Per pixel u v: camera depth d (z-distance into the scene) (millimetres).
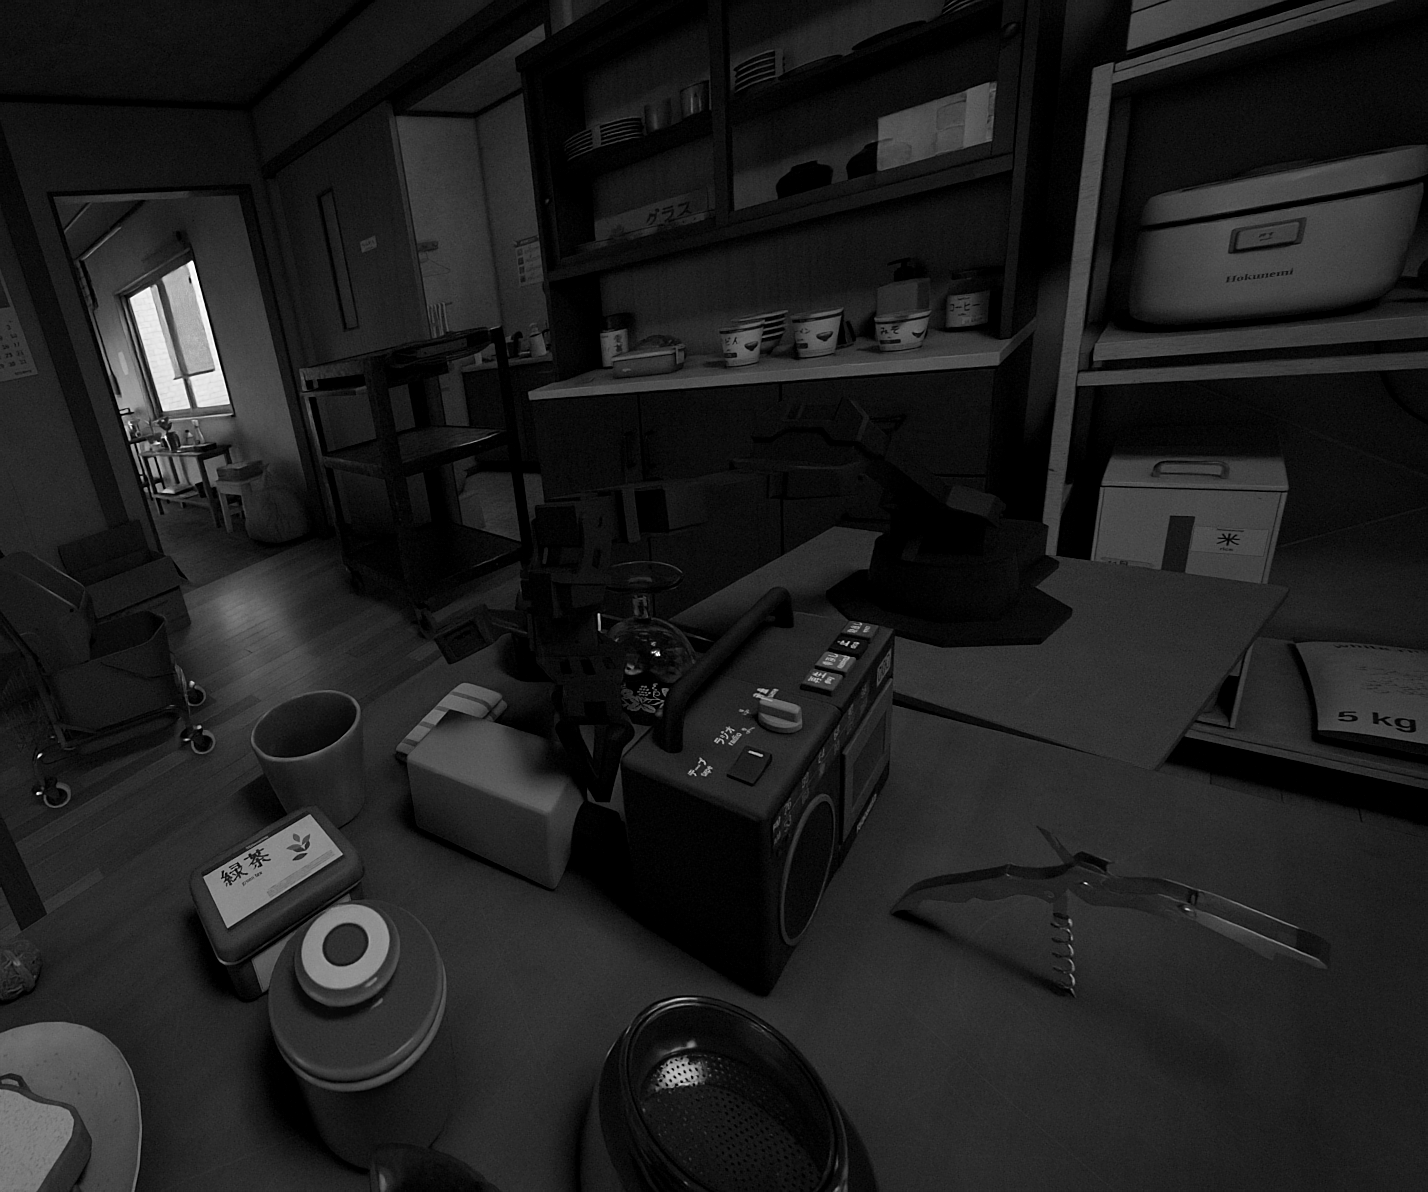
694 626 851
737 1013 296
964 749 518
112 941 516
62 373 2871
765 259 1766
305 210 3147
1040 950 370
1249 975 338
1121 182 1251
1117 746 535
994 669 653
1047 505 1191
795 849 368
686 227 1659
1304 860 386
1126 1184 278
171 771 1913
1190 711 553
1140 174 1252
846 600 817
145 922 527
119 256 5184
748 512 1617
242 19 2456
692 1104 293
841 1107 276
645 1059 302
